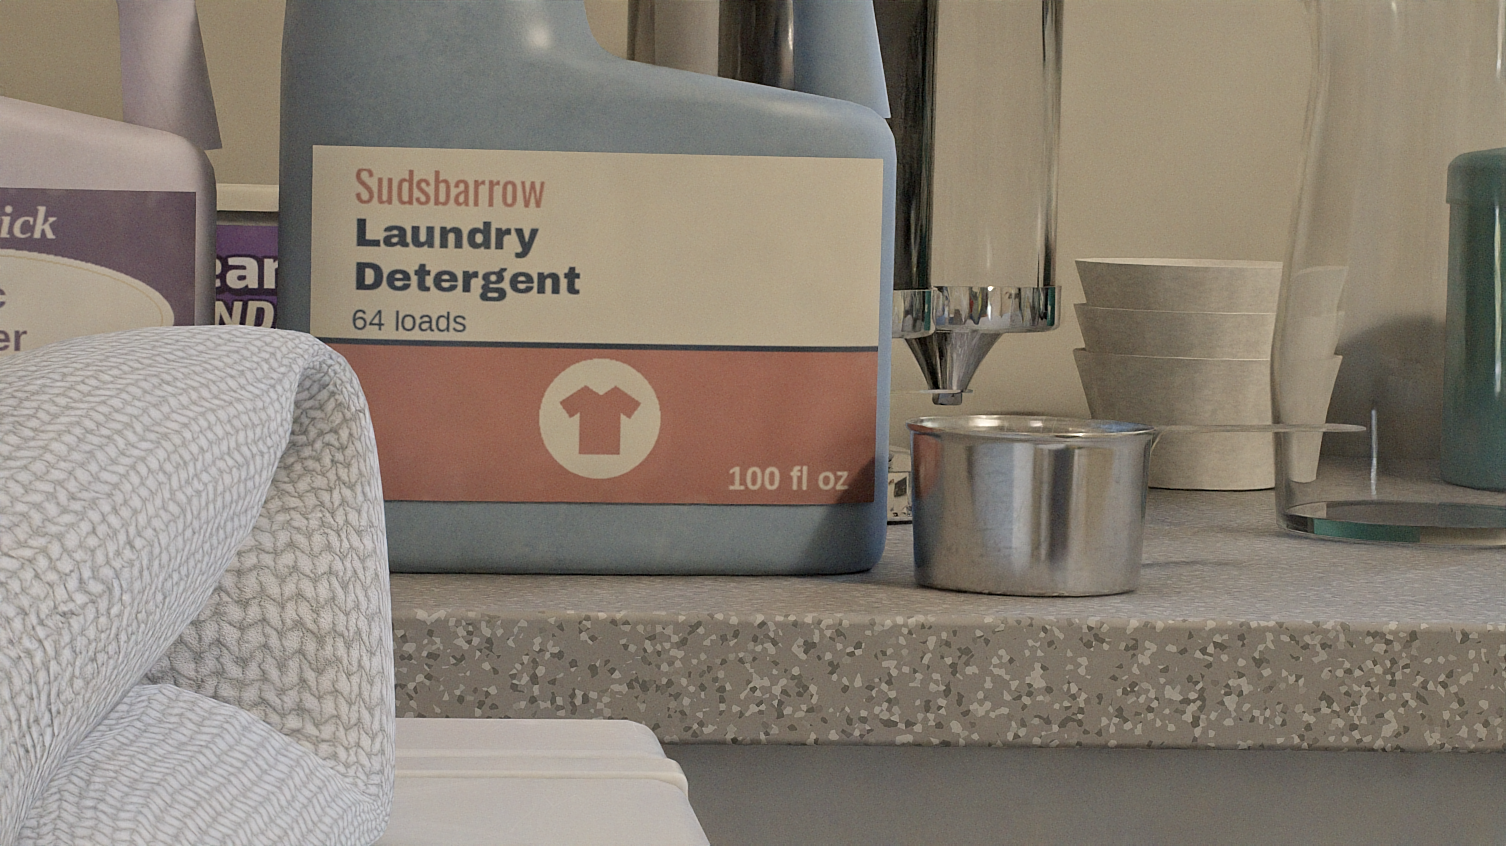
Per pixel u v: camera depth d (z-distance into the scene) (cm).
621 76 127.8
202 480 62.5
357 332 127.2
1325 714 121.2
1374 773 125.6
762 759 123.7
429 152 126.8
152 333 70.6
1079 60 181.7
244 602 73.6
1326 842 125.7
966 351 152.8
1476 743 121.7
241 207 153.5
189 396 64.7
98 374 63.8
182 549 60.8
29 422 59.6
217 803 61.5
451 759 86.7
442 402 127.4
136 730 64.2
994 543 125.5
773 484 129.2
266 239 154.1
